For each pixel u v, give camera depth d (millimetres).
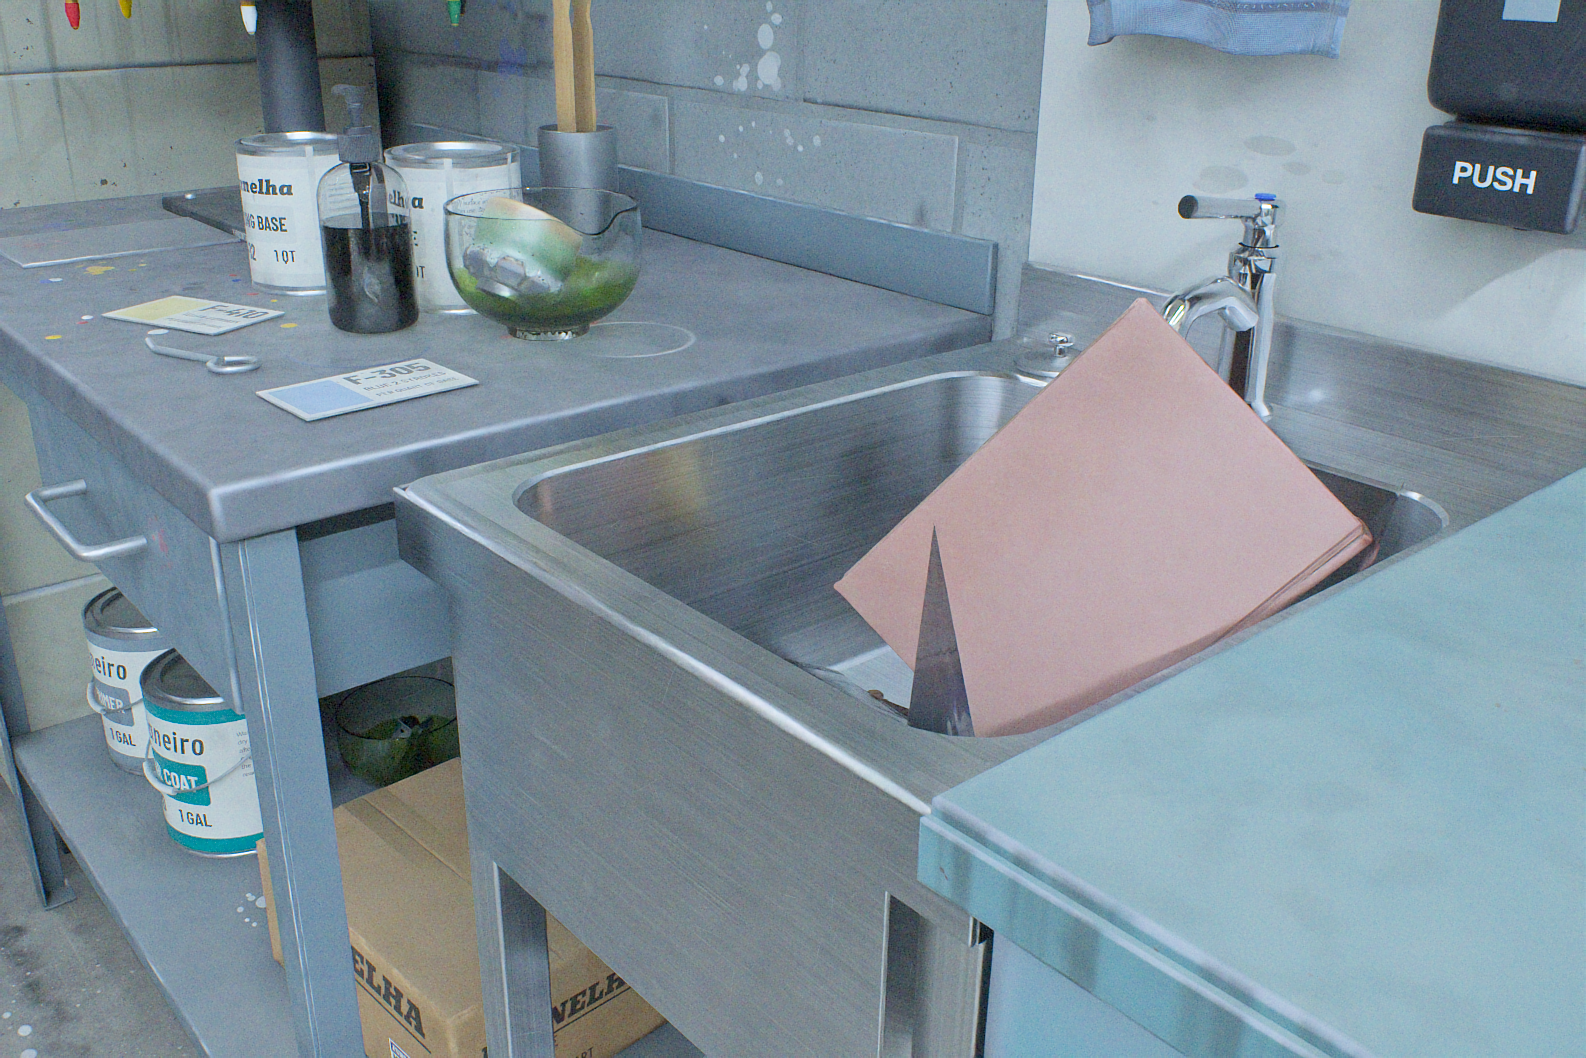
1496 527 645
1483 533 638
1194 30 892
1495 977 362
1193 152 1006
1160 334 791
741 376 1018
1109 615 835
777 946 636
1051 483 829
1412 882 399
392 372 990
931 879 440
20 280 1264
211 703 1469
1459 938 376
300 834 906
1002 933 420
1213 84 981
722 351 1063
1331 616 557
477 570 767
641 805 701
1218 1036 365
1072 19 1057
